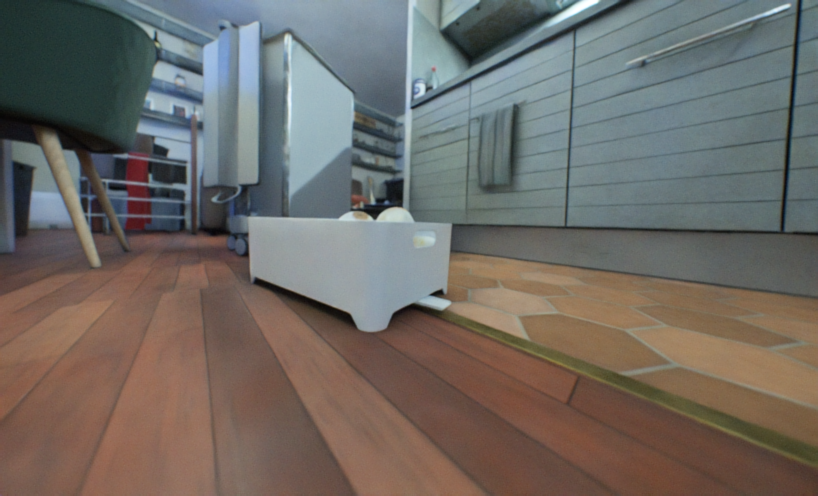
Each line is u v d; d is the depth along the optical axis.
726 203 0.579
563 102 0.835
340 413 0.175
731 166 0.574
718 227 0.588
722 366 0.250
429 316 0.363
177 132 2.686
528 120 0.922
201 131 2.830
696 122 0.614
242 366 0.227
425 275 0.402
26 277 0.515
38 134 0.589
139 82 0.755
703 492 0.129
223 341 0.272
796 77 0.512
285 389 0.198
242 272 0.623
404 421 0.169
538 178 0.895
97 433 0.153
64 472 0.129
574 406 0.188
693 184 0.617
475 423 0.169
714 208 0.592
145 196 1.737
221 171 0.864
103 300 0.391
